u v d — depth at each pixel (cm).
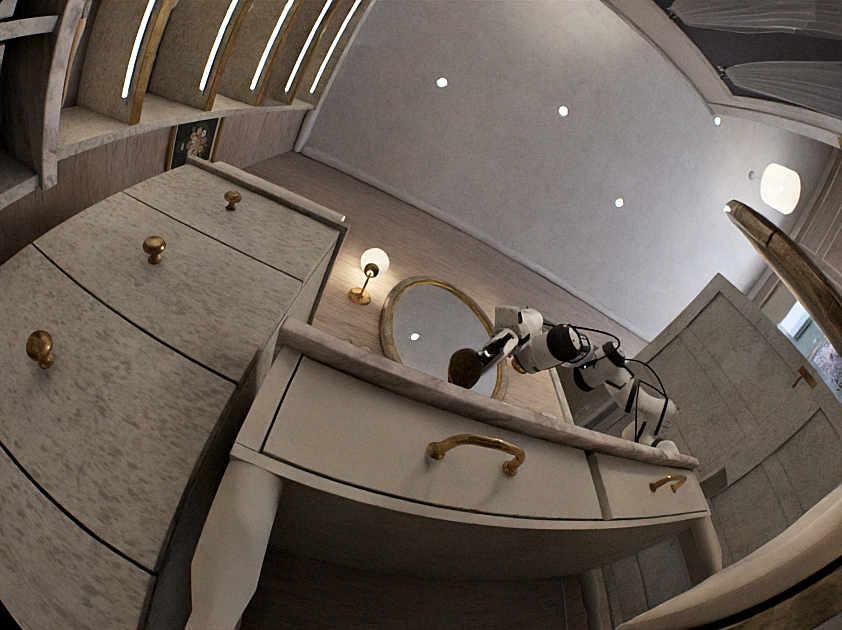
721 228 230.9
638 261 257.8
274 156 180.7
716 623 10.5
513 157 215.2
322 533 30.4
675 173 208.6
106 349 19.9
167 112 48.5
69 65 12.6
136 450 16.5
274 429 23.4
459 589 51.4
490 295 176.6
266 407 24.5
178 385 23.2
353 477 23.8
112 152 53.2
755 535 68.9
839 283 144.7
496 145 210.9
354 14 102.3
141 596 8.3
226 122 107.9
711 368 144.3
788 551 8.8
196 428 21.6
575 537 31.4
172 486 16.6
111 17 21.0
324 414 27.2
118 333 21.9
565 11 148.5
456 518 24.9
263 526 17.3
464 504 26.5
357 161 218.9
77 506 9.4
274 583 37.1
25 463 7.3
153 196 38.6
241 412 32.6
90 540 8.4
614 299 281.8
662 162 205.2
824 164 158.5
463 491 27.7
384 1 150.8
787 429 82.4
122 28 23.9
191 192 45.2
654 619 16.7
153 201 37.8
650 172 211.4
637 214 233.0
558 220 241.2
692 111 175.7
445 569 42.0
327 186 182.3
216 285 34.8
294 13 64.6
